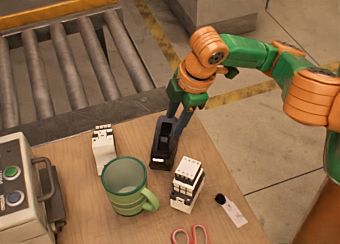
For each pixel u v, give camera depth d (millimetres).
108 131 875
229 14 2343
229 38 653
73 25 1319
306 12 2665
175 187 770
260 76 2239
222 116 2037
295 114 542
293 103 543
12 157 697
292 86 547
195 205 809
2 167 683
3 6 2774
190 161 749
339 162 569
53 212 727
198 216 793
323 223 1010
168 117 828
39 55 1186
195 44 623
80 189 839
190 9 2330
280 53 724
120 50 1184
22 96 2159
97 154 814
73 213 801
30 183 666
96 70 1125
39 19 1279
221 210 801
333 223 990
